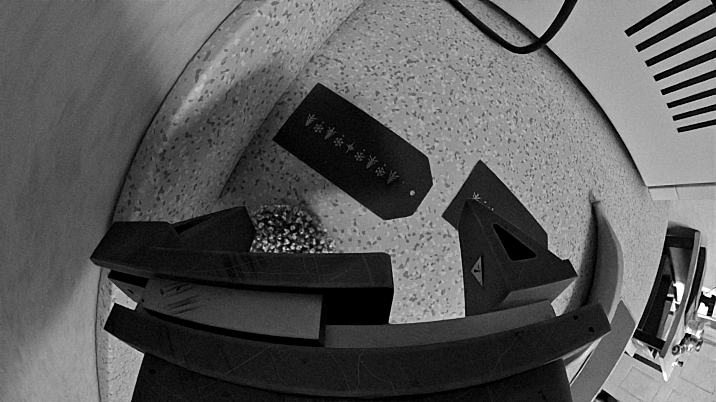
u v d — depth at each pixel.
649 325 0.408
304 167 0.144
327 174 0.144
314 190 0.144
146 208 0.081
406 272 0.145
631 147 0.125
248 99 0.112
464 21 0.144
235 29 0.074
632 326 0.145
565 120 0.145
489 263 0.071
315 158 0.144
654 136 0.087
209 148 0.106
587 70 0.115
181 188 0.100
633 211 0.146
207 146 0.103
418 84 0.144
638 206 0.146
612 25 0.060
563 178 0.145
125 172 0.077
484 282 0.073
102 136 0.056
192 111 0.080
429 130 0.145
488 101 0.145
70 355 0.053
